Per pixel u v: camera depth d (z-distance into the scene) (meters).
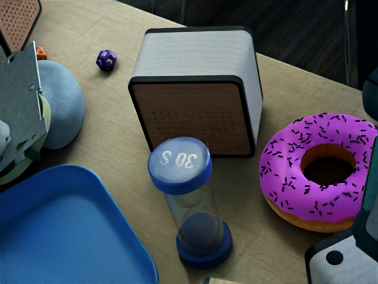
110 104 0.685
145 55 0.580
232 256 0.549
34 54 0.623
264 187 0.552
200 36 0.583
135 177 0.619
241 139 0.593
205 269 0.546
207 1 2.230
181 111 0.580
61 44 0.759
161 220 0.584
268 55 2.018
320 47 1.999
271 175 0.551
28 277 0.570
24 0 0.766
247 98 0.567
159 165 0.483
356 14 1.073
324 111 0.627
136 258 0.560
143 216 0.590
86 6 0.795
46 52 0.742
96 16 0.779
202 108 0.573
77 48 0.749
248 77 0.570
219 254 0.539
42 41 0.769
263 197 0.580
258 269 0.538
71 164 0.607
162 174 0.478
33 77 0.606
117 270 0.558
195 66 0.560
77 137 0.664
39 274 0.570
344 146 0.563
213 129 0.590
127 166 0.629
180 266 0.552
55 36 0.770
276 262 0.539
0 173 0.610
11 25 0.740
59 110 0.633
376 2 1.025
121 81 0.703
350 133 0.562
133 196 0.606
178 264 0.554
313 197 0.528
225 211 0.578
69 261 0.572
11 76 0.631
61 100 0.639
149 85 0.564
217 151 0.610
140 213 0.593
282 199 0.538
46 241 0.590
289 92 0.650
